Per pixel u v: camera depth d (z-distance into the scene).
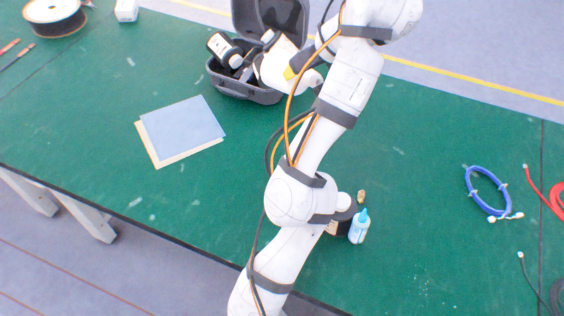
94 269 1.777
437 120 1.314
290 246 0.639
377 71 0.532
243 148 1.223
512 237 1.047
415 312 0.920
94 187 1.122
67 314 1.653
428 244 1.030
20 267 1.776
